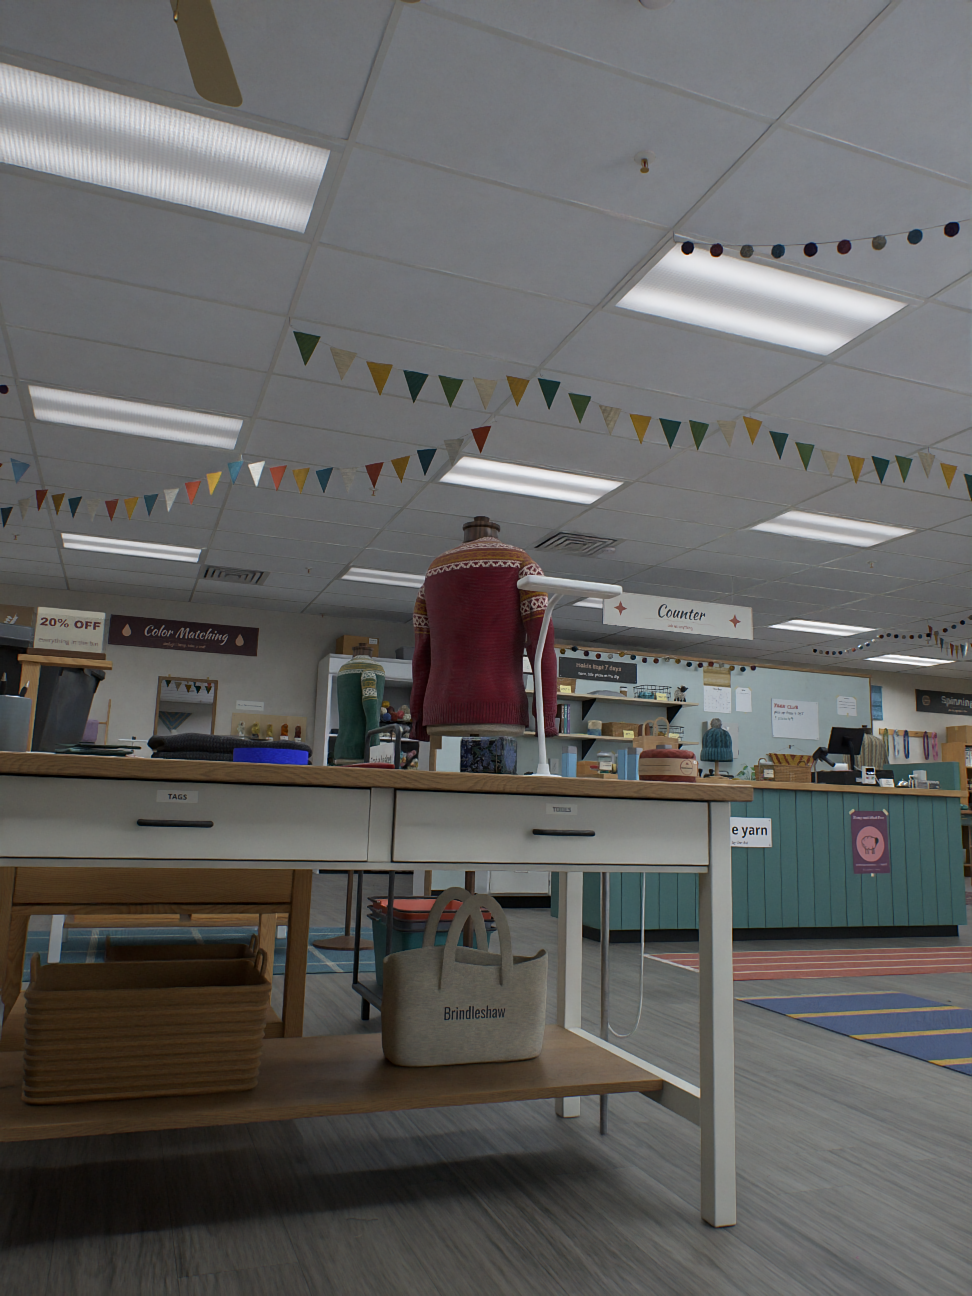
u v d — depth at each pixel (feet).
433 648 9.034
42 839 4.543
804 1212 5.684
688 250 11.485
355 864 5.060
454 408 17.045
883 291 12.799
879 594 29.906
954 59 8.916
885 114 9.636
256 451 19.433
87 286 13.362
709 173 10.604
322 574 29.633
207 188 11.120
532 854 5.395
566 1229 5.349
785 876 18.614
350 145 10.320
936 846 20.019
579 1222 5.446
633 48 8.907
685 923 17.699
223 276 13.002
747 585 29.301
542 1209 5.607
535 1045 6.411
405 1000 6.162
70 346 15.164
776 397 16.186
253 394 16.730
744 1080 8.505
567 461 19.434
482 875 22.976
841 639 37.523
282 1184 5.853
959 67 9.008
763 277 12.583
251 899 7.447
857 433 17.545
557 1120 7.236
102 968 6.159
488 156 10.443
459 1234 5.243
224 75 8.258
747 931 18.288
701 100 9.513
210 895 7.347
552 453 19.027
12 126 10.192
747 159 10.360
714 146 10.175
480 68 9.207
